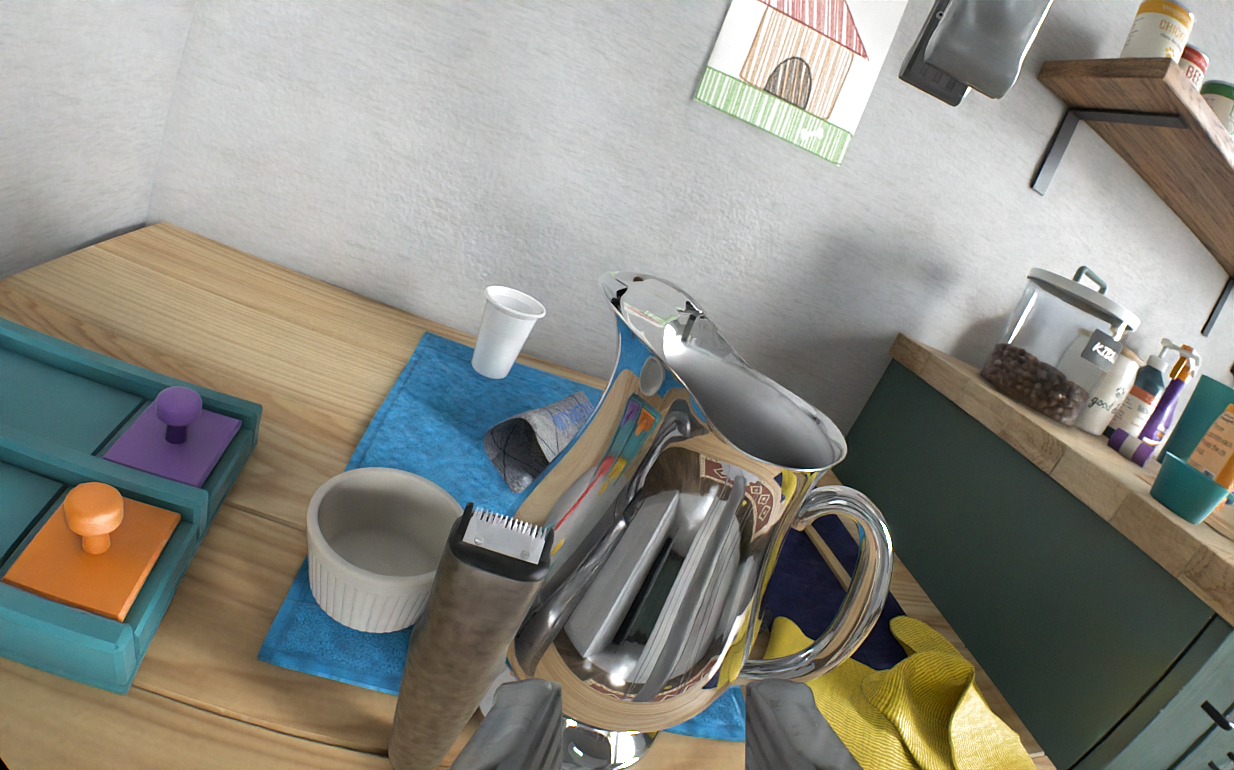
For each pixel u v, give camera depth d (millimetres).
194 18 502
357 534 307
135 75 451
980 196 746
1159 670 340
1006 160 734
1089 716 374
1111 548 424
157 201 558
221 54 522
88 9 352
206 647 209
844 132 676
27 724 132
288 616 244
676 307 240
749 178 679
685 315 288
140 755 152
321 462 362
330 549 240
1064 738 384
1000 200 754
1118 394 712
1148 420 862
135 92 461
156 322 399
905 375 769
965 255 774
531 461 469
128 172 498
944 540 606
